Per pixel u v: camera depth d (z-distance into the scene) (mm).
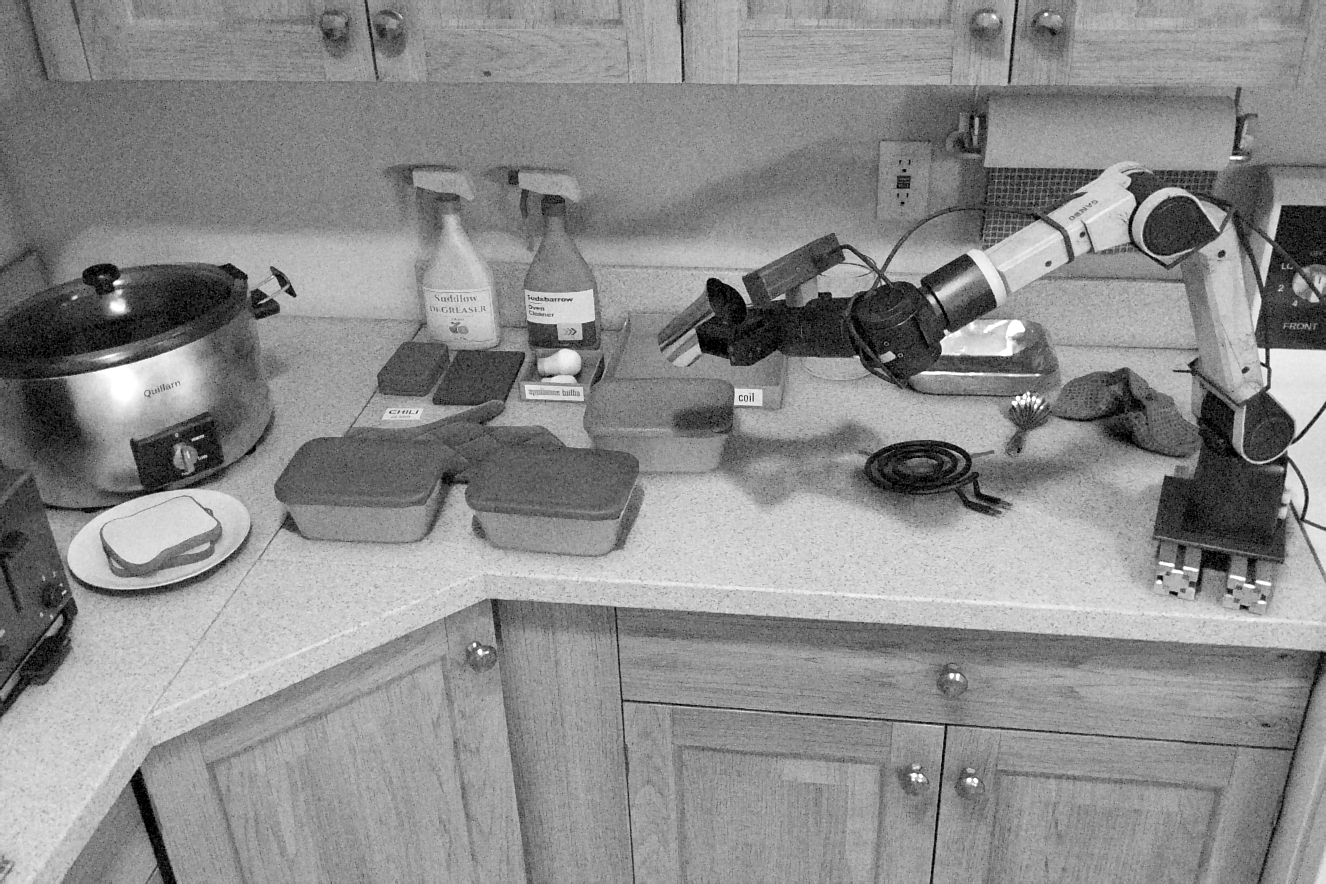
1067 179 1725
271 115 1913
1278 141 1725
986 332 1863
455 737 1576
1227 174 1756
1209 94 1708
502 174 1906
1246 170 1750
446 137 1890
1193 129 1539
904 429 1705
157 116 1939
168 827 1371
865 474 1587
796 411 1755
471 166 1907
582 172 1887
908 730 1539
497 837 1683
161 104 1929
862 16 1415
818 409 1758
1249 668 1425
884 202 1839
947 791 1578
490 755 1617
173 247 2047
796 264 1261
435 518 1564
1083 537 1485
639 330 1966
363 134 1907
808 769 1600
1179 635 1375
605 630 1530
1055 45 1394
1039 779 1557
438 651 1500
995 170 1729
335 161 1934
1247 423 1316
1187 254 1200
